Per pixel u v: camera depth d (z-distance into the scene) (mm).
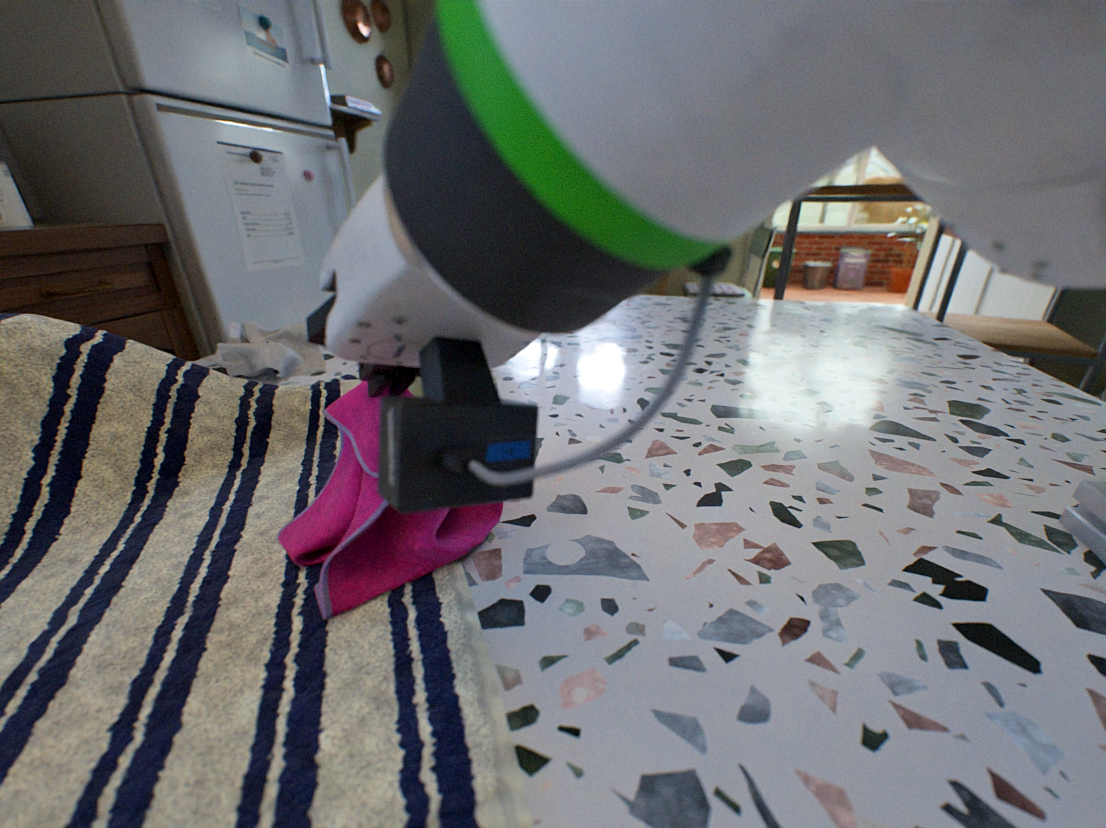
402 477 188
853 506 394
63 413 388
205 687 249
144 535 364
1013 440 497
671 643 275
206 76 1073
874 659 264
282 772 211
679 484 428
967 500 400
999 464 453
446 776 209
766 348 808
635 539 359
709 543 354
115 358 422
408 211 138
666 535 363
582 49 83
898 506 394
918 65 75
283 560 337
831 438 506
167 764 215
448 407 195
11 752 220
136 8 927
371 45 2594
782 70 76
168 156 1012
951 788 206
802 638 277
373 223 170
